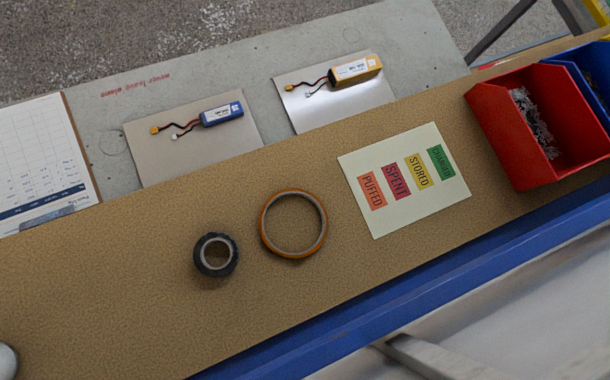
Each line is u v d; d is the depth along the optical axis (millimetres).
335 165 501
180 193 461
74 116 884
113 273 426
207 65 970
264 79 984
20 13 1876
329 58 1030
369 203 492
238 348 424
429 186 511
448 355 283
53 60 1837
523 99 559
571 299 329
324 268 462
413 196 504
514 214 521
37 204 818
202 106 929
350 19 1076
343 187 494
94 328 408
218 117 902
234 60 986
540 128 561
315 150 502
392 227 488
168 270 435
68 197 831
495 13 2340
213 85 958
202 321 426
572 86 506
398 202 499
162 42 1949
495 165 537
